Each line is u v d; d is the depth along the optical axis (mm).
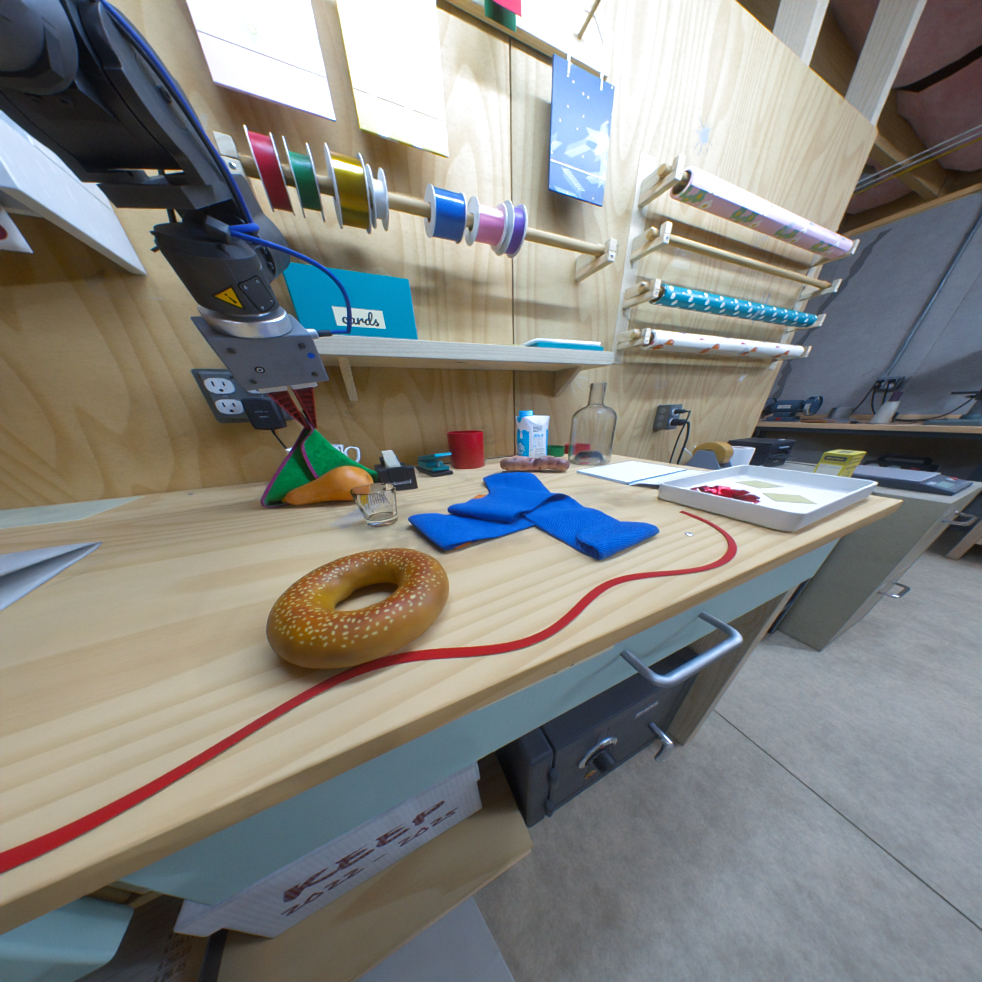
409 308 444
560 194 550
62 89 126
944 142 1200
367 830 352
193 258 192
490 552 250
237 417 448
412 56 377
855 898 475
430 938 447
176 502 433
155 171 358
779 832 551
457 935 449
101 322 392
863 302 1821
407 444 639
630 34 489
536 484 433
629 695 494
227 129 366
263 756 106
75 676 142
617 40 486
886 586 902
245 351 254
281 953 378
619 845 541
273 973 365
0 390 382
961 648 933
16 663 151
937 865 506
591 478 491
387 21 357
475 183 491
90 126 143
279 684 134
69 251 358
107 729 117
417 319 543
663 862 519
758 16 823
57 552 249
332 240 449
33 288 359
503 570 221
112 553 273
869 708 763
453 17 402
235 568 238
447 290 542
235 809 96
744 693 814
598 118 490
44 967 113
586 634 157
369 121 386
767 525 275
